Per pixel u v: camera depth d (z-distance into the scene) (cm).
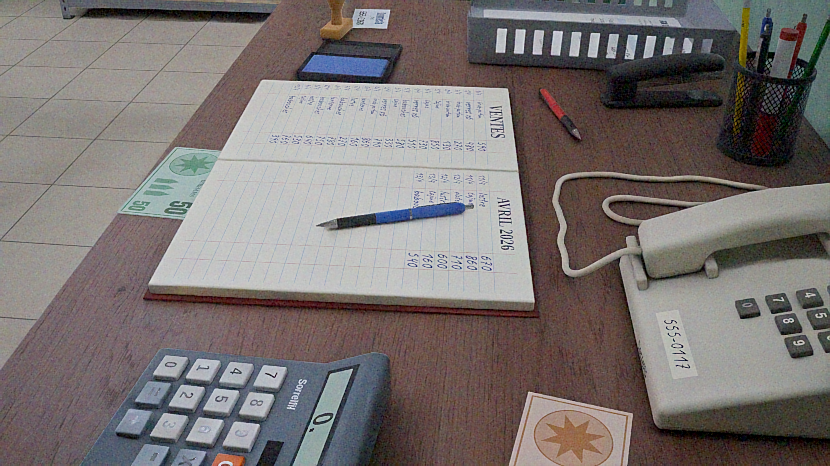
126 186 230.2
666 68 93.3
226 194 74.3
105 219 214.8
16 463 48.6
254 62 106.6
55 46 329.0
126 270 66.1
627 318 61.7
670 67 93.3
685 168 82.8
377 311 62.0
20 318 178.7
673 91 98.3
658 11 125.4
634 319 59.4
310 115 89.2
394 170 78.7
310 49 111.1
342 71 100.4
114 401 53.3
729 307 56.5
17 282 190.1
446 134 85.7
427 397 54.2
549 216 74.3
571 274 64.8
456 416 52.7
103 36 339.7
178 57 318.8
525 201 76.6
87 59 316.3
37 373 55.4
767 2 110.5
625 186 79.4
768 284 57.4
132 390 52.0
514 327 60.6
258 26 352.1
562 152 85.4
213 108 93.8
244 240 67.8
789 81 78.2
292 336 59.3
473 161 80.5
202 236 68.2
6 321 177.7
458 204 71.5
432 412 53.0
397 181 76.9
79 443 50.1
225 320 60.8
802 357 50.7
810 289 55.1
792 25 101.2
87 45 330.1
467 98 94.0
